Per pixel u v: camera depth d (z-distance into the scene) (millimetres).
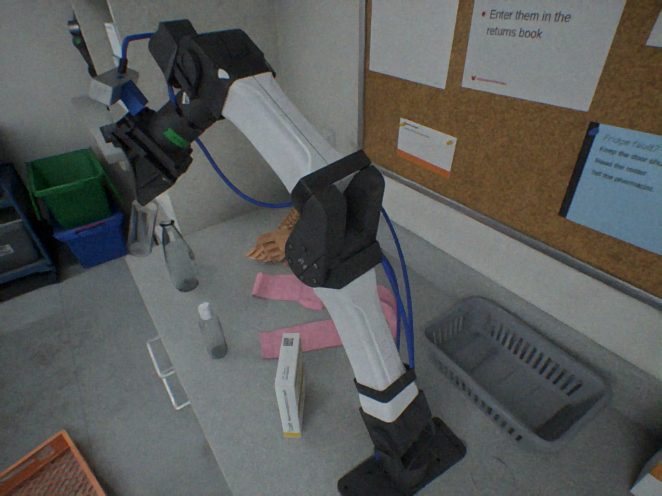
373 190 387
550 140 568
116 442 1554
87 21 1390
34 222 2688
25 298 2296
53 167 2560
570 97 523
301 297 876
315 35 949
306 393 679
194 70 408
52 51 2359
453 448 580
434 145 752
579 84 508
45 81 2408
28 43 2278
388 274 446
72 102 2474
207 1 950
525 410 634
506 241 711
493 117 629
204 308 677
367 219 408
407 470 504
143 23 896
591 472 554
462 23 613
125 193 2998
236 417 647
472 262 800
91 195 2294
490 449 587
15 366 1886
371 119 878
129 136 485
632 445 583
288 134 382
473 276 785
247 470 576
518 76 570
